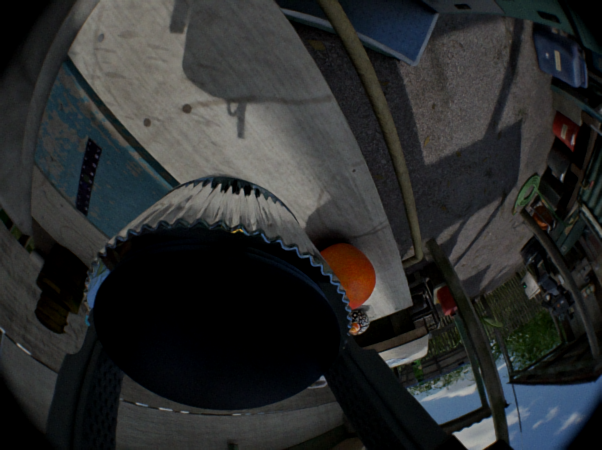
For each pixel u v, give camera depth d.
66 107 0.074
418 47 0.494
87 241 0.181
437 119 0.850
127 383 0.259
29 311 0.110
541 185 1.196
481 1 0.169
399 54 0.521
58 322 0.130
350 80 0.722
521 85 0.625
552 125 0.766
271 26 0.087
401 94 0.767
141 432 0.198
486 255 1.991
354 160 0.160
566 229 1.286
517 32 0.380
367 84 0.185
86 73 0.066
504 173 1.115
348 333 0.057
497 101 0.739
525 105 0.714
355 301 0.178
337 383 0.060
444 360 2.747
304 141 0.145
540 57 0.402
